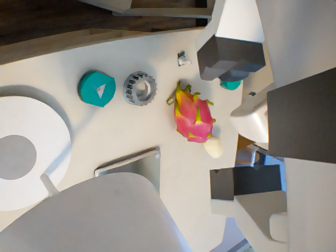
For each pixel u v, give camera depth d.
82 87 0.418
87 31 1.199
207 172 0.702
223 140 0.686
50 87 0.410
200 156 0.661
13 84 0.379
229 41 0.081
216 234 0.871
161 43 0.480
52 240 0.141
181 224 0.735
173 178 0.640
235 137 0.709
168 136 0.578
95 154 0.501
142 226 0.165
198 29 0.509
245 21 0.076
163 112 0.546
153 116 0.536
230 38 0.081
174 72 0.521
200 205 0.746
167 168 0.615
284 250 0.052
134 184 0.190
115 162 0.532
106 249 0.145
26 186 0.435
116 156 0.528
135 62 0.469
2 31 1.111
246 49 0.082
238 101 0.659
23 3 1.105
